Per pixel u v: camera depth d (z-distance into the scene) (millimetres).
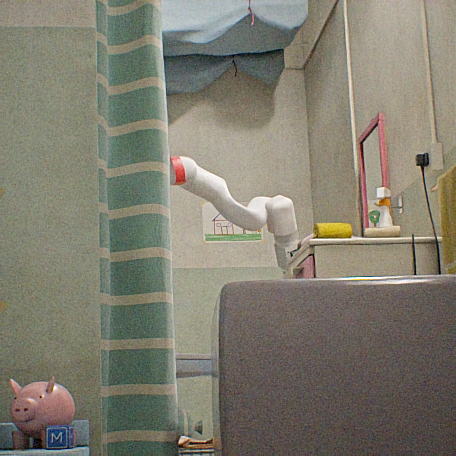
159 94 2049
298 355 1621
